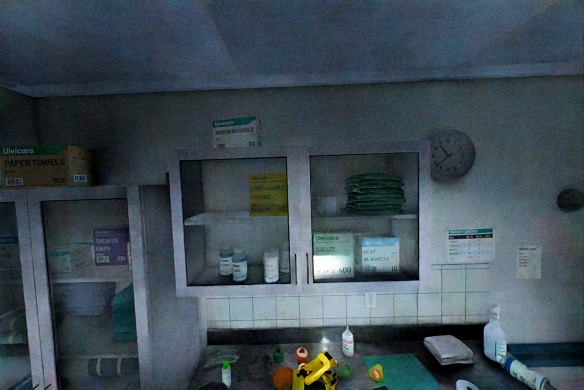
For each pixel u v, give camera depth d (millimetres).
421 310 1225
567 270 1207
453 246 1209
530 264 1207
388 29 765
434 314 1225
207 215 898
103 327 818
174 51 848
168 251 961
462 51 914
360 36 797
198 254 908
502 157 1181
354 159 877
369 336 1221
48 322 813
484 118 1171
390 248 893
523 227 1198
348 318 1234
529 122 1169
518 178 1185
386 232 890
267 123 1191
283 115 1188
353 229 892
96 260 805
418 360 1088
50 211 798
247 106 1188
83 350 824
